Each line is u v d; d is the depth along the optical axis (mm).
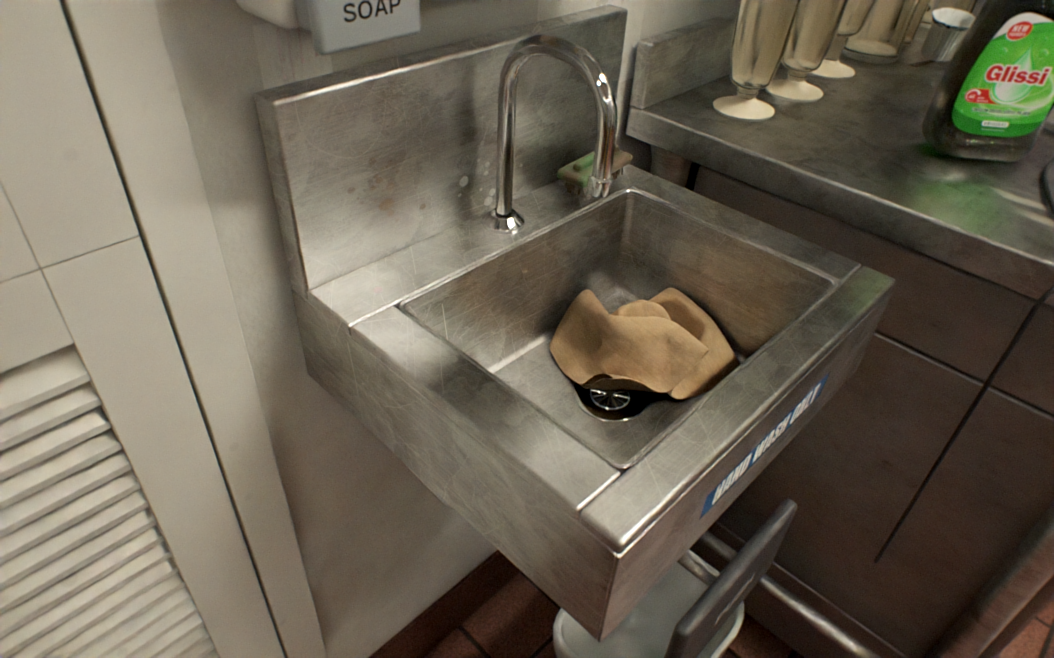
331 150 562
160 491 623
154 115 470
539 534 491
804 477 1029
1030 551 775
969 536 879
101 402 545
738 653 1243
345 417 780
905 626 1012
